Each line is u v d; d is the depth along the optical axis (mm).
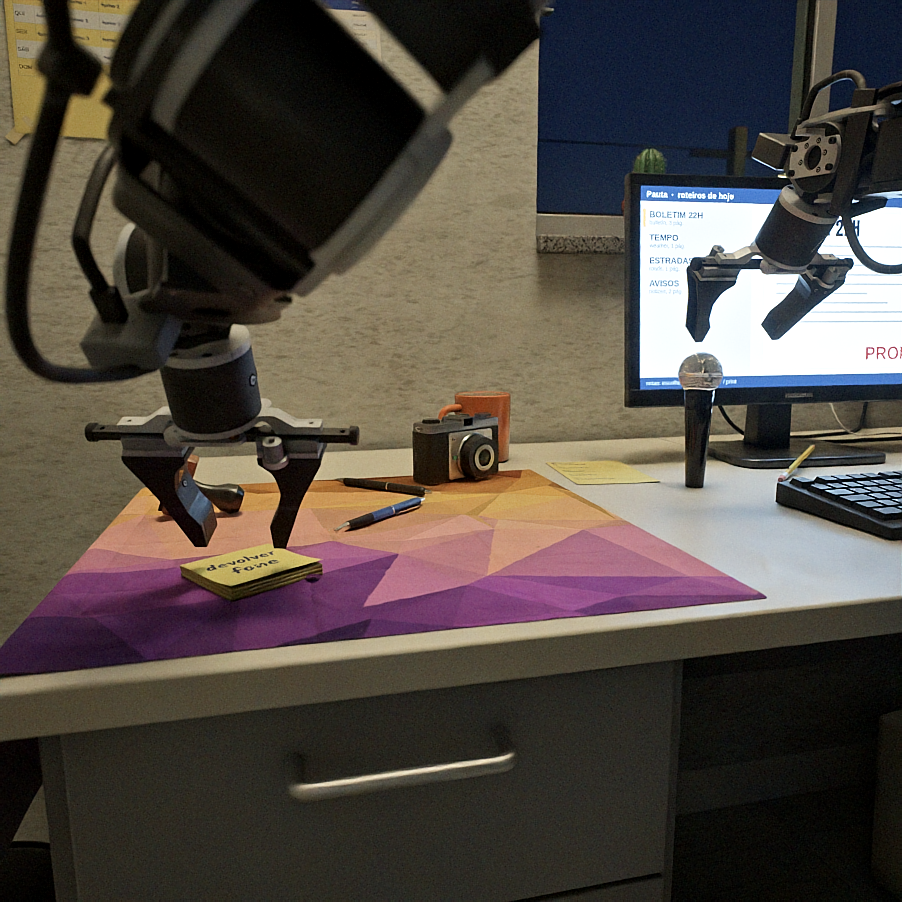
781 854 1286
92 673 384
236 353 417
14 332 241
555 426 1202
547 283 1158
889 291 1006
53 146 205
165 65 181
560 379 1190
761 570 541
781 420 1048
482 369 1157
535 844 479
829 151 584
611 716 476
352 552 589
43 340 1005
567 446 1137
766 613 464
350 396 1116
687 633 452
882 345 1011
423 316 1121
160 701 383
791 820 1375
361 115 194
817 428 1321
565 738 470
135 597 492
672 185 937
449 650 417
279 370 1085
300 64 186
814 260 691
